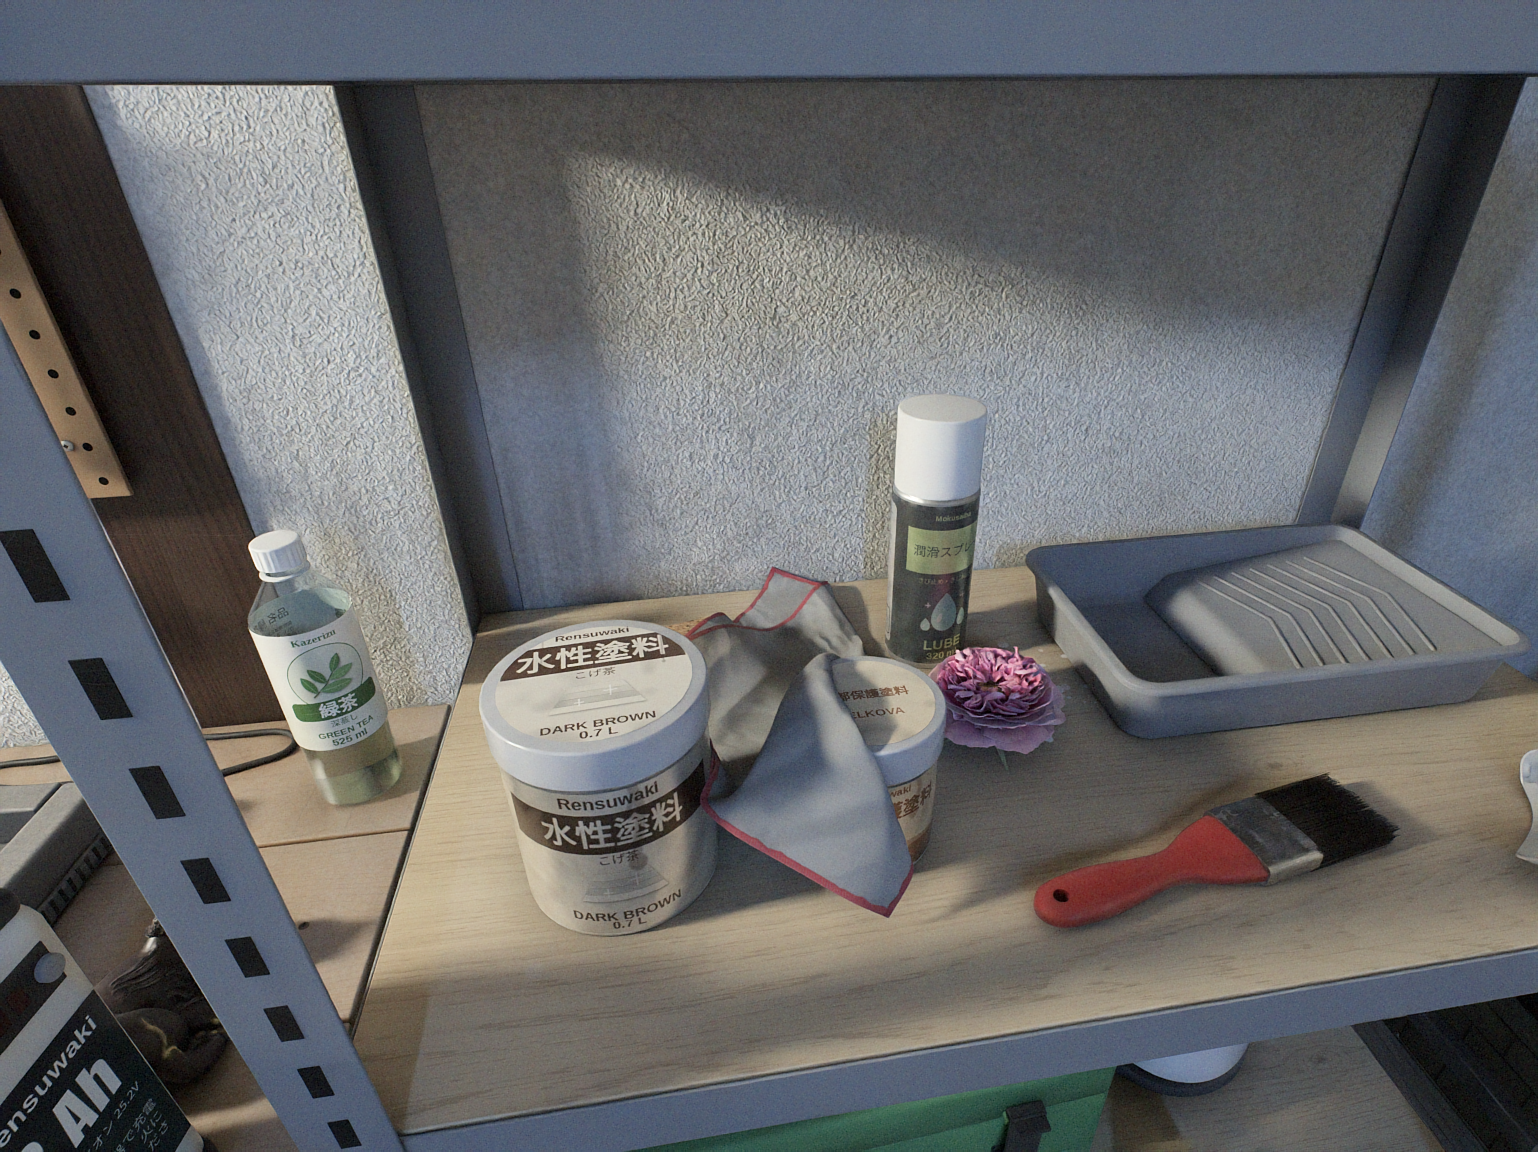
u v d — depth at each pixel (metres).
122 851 0.259
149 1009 0.458
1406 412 0.777
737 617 0.703
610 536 0.712
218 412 0.612
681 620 0.710
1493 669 0.588
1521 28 0.205
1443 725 0.588
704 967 0.431
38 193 0.526
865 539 0.753
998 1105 0.657
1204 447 0.761
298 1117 0.339
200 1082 0.471
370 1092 0.339
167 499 0.633
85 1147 0.347
